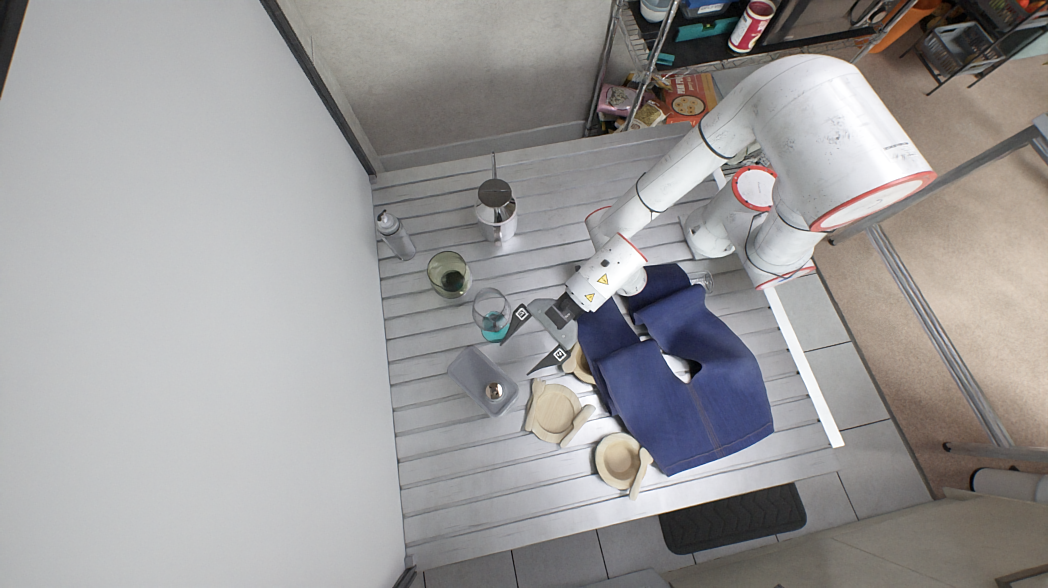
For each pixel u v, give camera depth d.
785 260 0.711
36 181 0.252
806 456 0.854
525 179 1.093
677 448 0.840
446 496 0.826
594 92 1.768
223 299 0.404
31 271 0.240
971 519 1.224
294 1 1.158
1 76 0.228
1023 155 2.006
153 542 0.282
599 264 0.678
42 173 0.257
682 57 1.263
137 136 0.337
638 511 0.818
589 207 1.058
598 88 1.673
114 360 0.280
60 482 0.234
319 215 0.689
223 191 0.438
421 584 1.392
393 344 0.933
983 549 1.060
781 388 0.901
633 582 1.317
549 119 1.870
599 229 0.794
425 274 0.993
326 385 0.592
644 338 0.939
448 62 1.461
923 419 1.581
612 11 1.412
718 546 1.424
